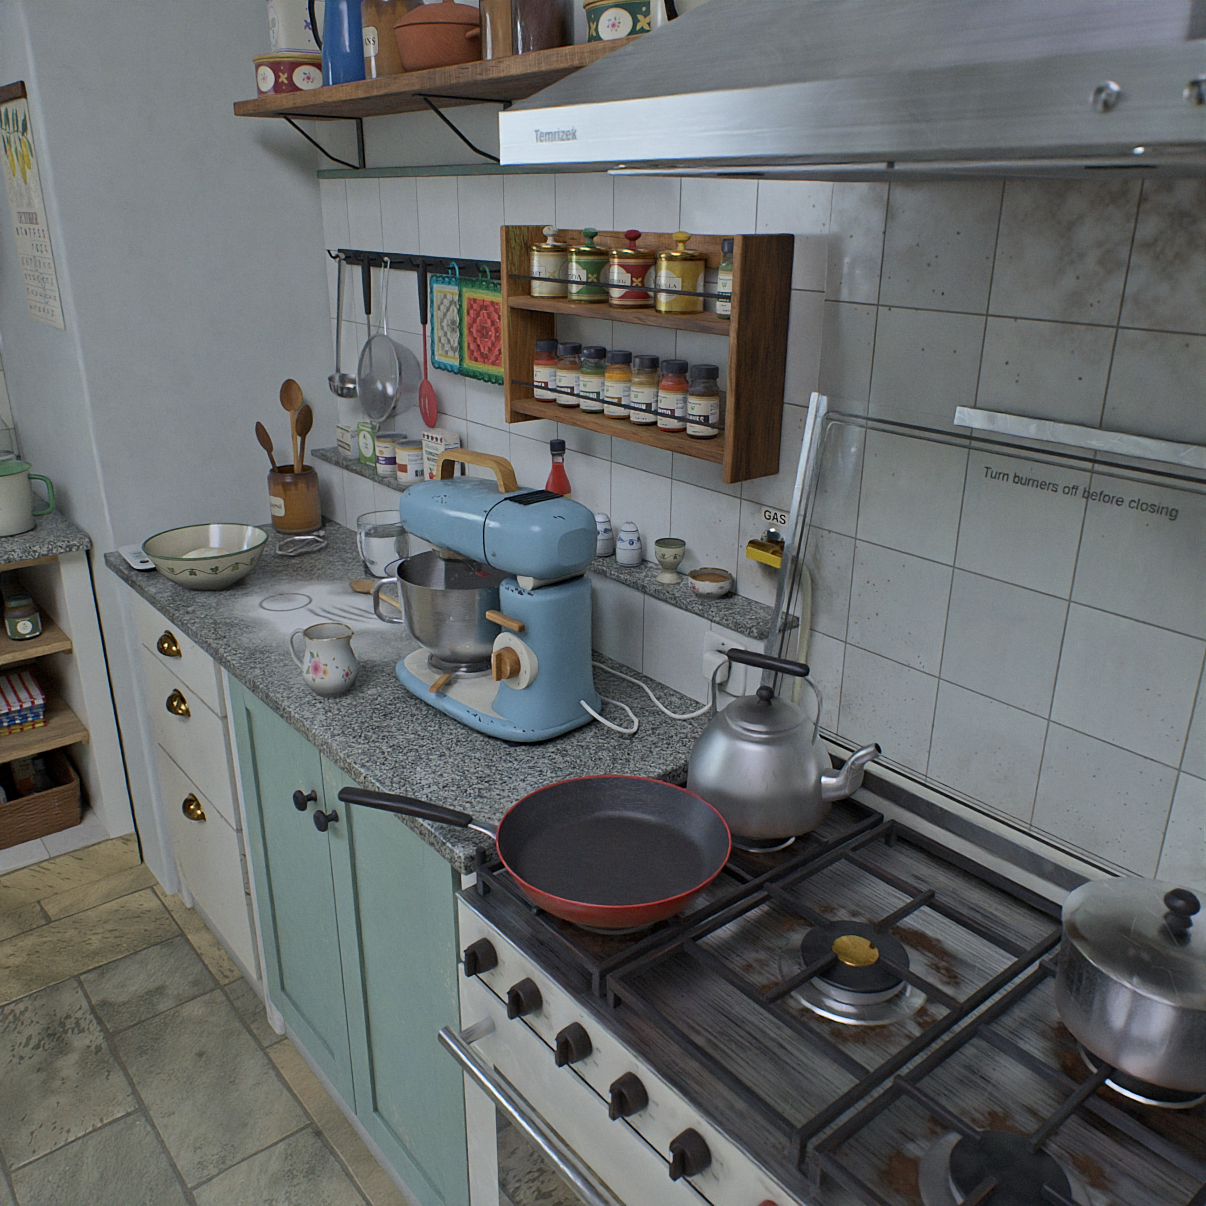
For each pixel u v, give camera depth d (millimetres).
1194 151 576
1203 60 535
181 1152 1917
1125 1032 912
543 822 1268
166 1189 1845
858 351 1337
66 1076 2080
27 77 1996
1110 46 573
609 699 1614
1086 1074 981
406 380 2126
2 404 2737
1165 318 1046
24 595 2493
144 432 2278
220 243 2268
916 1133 917
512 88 1583
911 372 1284
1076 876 1152
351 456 2418
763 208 1405
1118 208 1058
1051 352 1144
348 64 1896
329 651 1591
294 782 1746
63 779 2798
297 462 2434
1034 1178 846
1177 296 1033
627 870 1197
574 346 1697
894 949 1106
